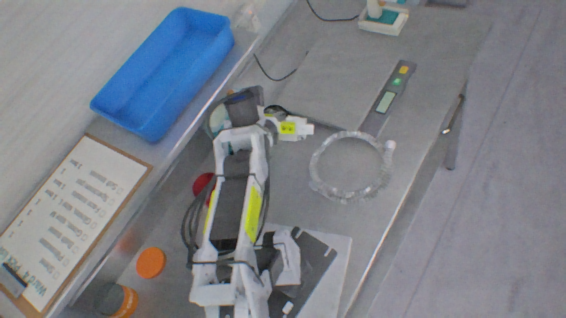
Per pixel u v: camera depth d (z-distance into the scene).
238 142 0.727
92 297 1.006
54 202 0.755
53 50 0.738
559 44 2.057
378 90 1.073
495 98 2.008
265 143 0.706
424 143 1.003
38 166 0.791
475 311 1.556
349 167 1.031
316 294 0.874
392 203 0.947
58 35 0.736
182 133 0.754
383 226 0.925
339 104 1.088
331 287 0.872
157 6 0.891
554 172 1.737
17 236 0.738
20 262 0.703
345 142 1.074
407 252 1.750
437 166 1.654
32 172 0.785
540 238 1.620
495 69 2.095
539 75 2.000
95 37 0.797
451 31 1.162
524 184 1.749
